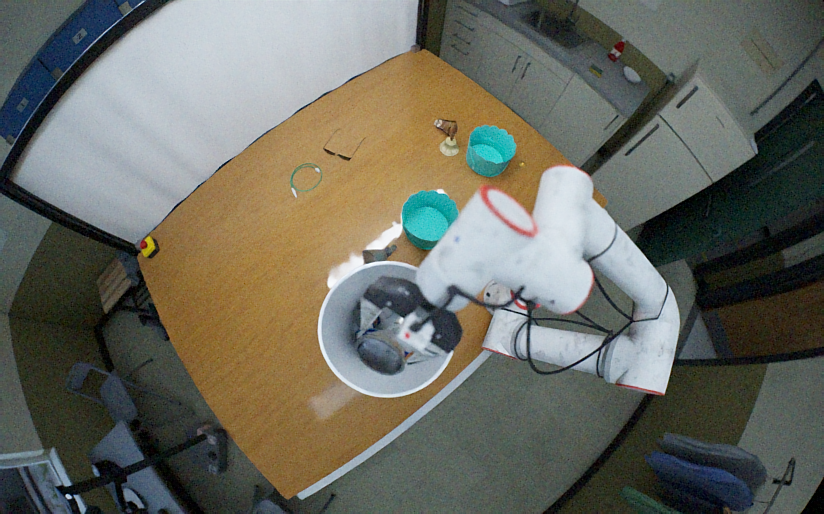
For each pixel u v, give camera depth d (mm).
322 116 1203
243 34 720
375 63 1295
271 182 1096
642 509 588
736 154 757
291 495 724
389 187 1094
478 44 1939
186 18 526
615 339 467
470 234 281
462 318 949
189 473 1351
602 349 483
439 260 316
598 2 1276
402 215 956
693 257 1976
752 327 1157
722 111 721
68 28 256
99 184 653
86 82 396
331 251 1013
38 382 656
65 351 1087
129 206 834
